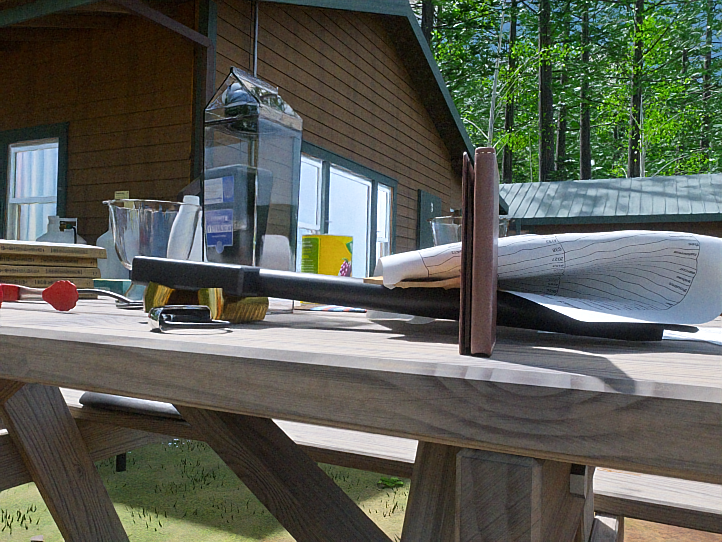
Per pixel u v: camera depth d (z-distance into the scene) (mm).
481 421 261
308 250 845
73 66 5125
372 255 7152
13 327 410
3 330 410
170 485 2196
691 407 226
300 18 5648
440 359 290
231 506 2006
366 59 6953
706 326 596
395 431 281
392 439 1307
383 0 6454
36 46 5342
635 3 16962
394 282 398
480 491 263
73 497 1553
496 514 260
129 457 2528
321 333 417
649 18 18588
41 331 395
